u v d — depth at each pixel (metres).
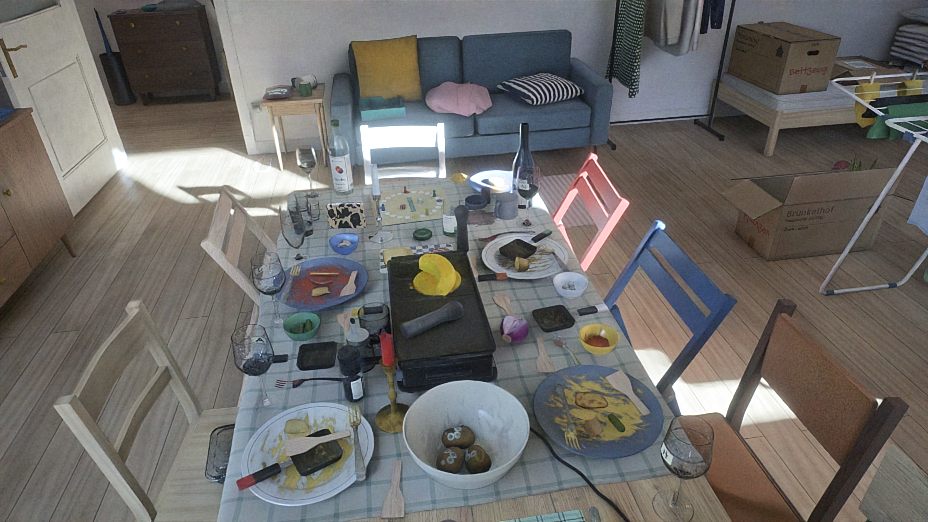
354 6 4.317
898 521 1.096
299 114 4.252
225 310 2.953
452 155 4.128
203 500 1.486
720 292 1.549
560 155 4.534
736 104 4.707
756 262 3.173
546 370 1.402
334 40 4.416
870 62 4.667
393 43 4.111
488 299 1.660
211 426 1.694
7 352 2.727
